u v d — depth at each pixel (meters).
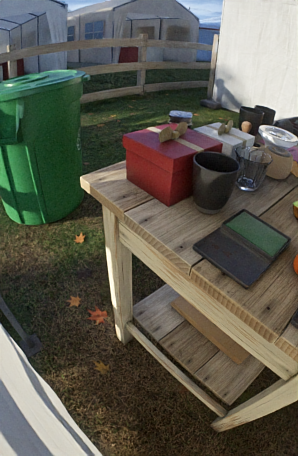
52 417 0.469
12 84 1.110
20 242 1.441
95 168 2.123
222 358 0.818
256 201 0.536
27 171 1.302
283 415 0.782
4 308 0.767
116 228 0.621
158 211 0.489
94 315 1.137
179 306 0.943
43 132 1.192
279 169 0.586
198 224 0.468
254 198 0.544
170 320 0.932
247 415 0.530
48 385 0.828
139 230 0.466
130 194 0.525
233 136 0.591
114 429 0.746
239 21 2.823
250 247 0.417
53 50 2.699
